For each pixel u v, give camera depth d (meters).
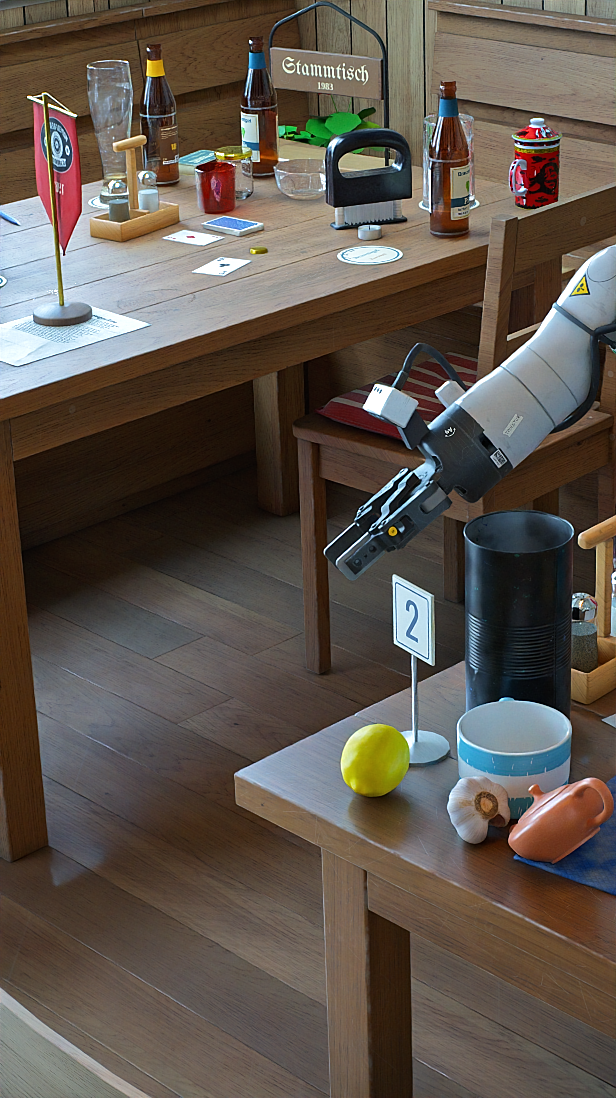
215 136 4.933
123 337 3.227
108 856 3.323
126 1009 2.961
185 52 4.840
